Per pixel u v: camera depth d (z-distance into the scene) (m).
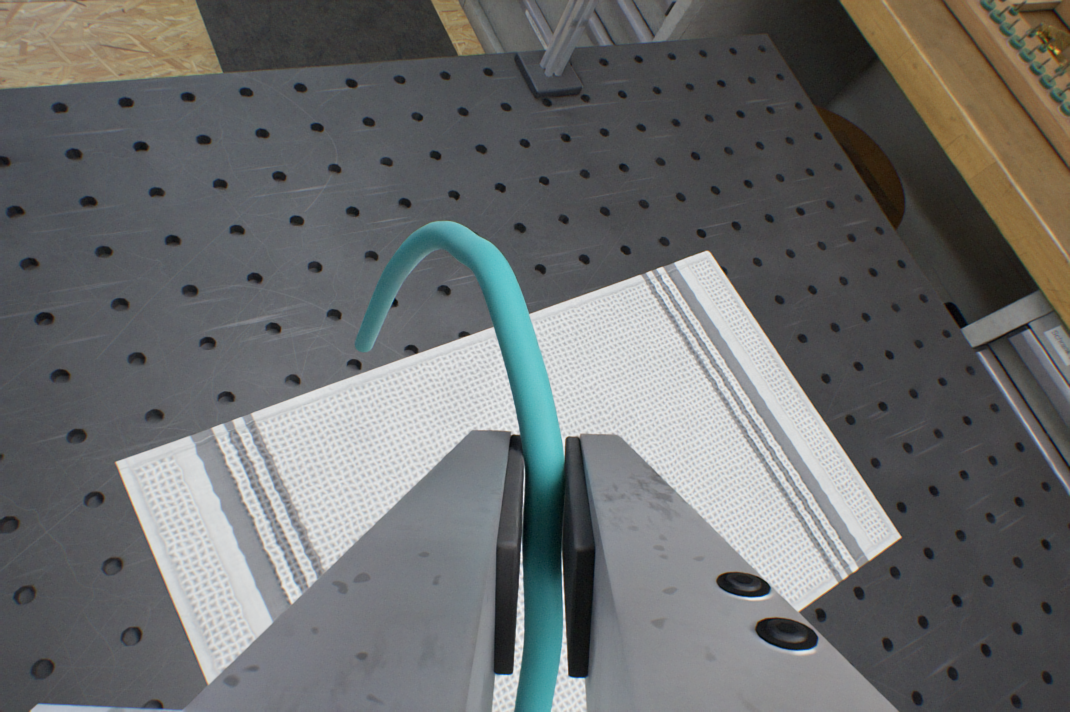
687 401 0.697
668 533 0.066
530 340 0.097
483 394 0.632
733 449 0.692
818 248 0.849
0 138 0.591
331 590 0.053
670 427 0.679
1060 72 0.937
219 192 0.634
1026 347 0.949
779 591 0.645
